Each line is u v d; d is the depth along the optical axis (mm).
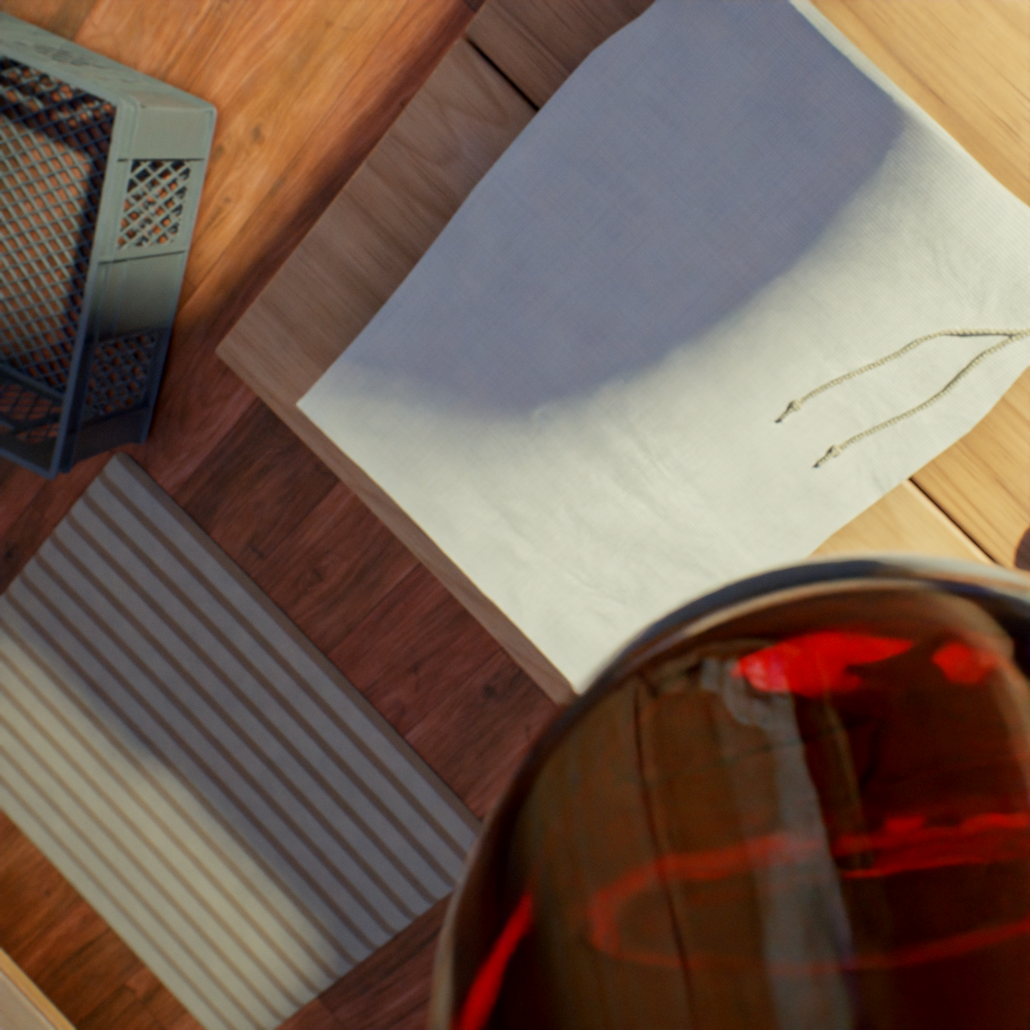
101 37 1330
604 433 342
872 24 322
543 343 341
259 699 1519
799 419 319
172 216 1311
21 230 1448
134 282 1297
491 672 1388
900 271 298
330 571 1432
